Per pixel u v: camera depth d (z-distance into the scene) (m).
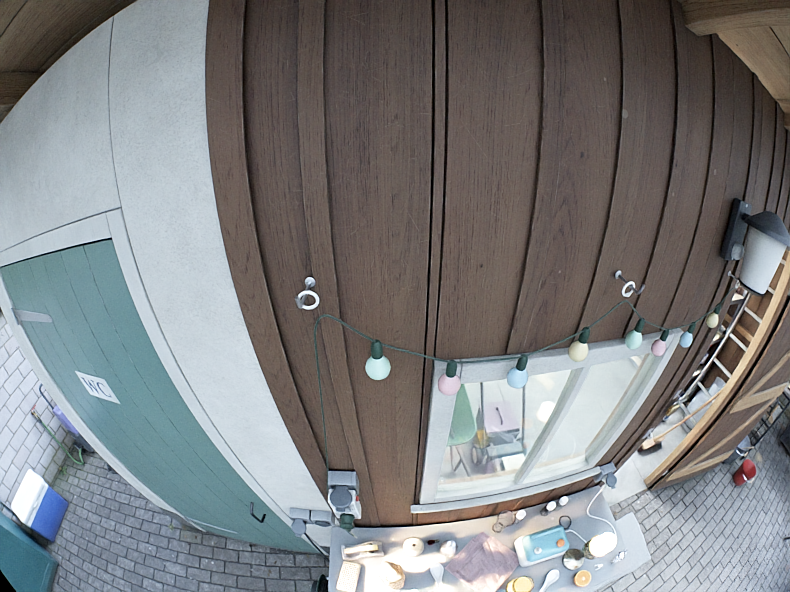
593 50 0.262
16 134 0.169
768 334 0.677
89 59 0.178
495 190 0.362
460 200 0.366
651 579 0.745
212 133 0.286
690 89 0.266
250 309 0.407
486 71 0.288
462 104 0.308
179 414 0.551
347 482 0.626
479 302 0.441
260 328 0.424
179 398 0.521
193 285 0.388
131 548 0.852
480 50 0.274
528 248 0.396
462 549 0.808
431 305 0.436
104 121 0.242
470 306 0.443
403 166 0.343
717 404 0.979
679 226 0.393
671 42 0.230
